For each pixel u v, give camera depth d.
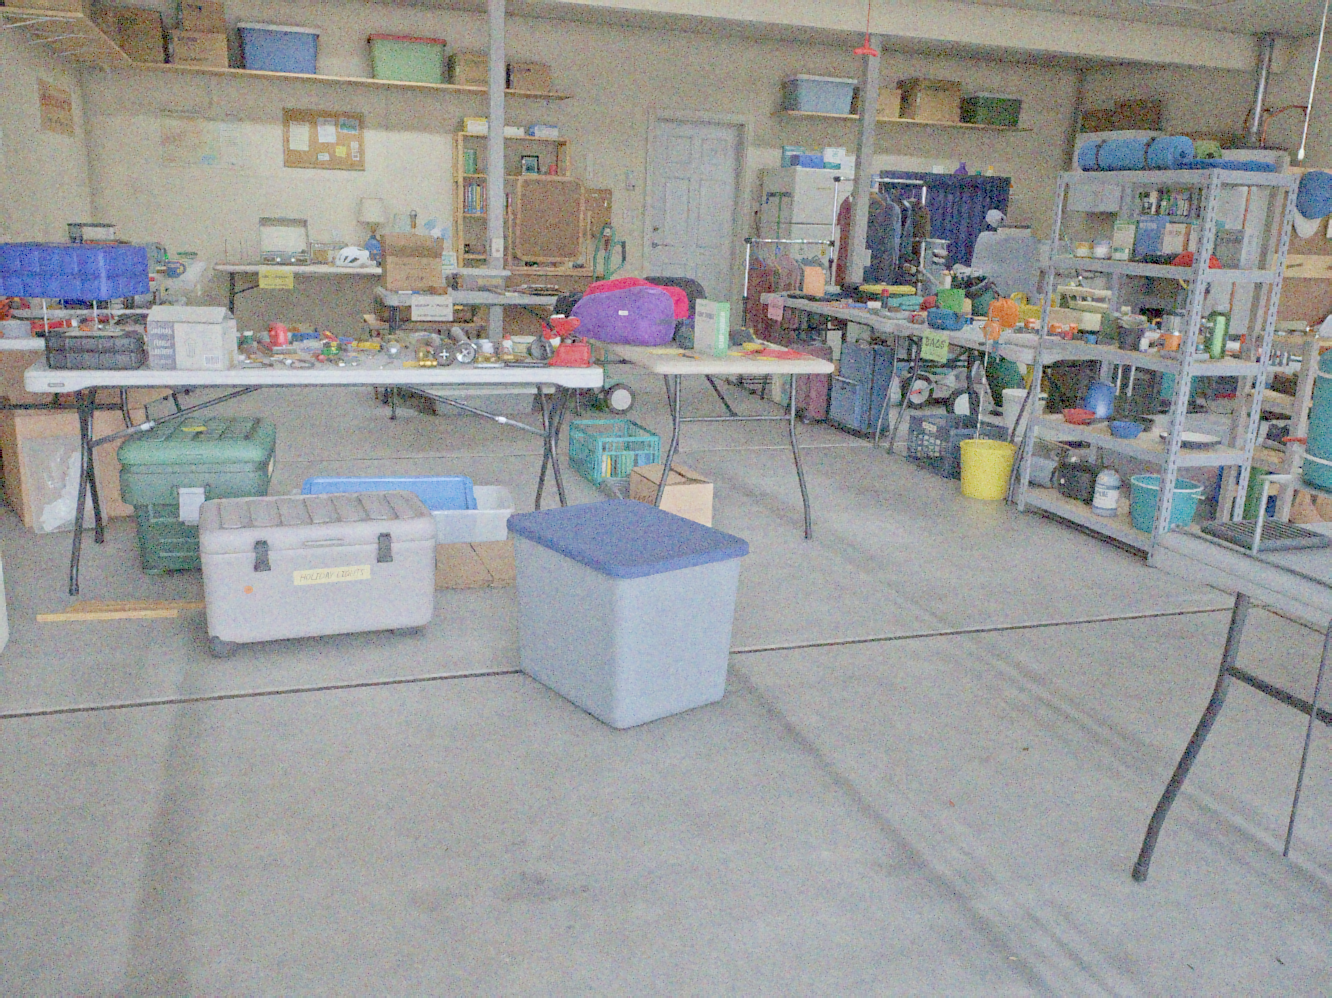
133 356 3.577
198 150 8.933
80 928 2.083
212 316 3.635
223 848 2.354
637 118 9.947
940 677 3.388
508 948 2.079
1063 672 3.466
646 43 9.814
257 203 9.163
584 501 5.201
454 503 4.593
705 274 10.610
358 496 3.637
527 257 7.645
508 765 2.750
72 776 2.612
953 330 5.974
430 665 3.315
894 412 7.900
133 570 4.015
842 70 10.423
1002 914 2.246
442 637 3.528
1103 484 4.894
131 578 3.933
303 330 9.066
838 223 8.762
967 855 2.448
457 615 3.719
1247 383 4.799
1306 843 2.555
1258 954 2.156
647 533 3.107
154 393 5.515
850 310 6.954
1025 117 11.121
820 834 2.506
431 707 3.043
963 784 2.754
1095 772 2.843
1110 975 2.077
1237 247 4.434
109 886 2.211
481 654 3.410
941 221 10.129
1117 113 10.331
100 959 2.003
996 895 2.308
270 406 7.135
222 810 2.497
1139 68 10.454
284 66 8.635
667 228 10.392
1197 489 4.609
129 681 3.122
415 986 1.969
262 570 3.249
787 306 7.651
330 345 4.177
